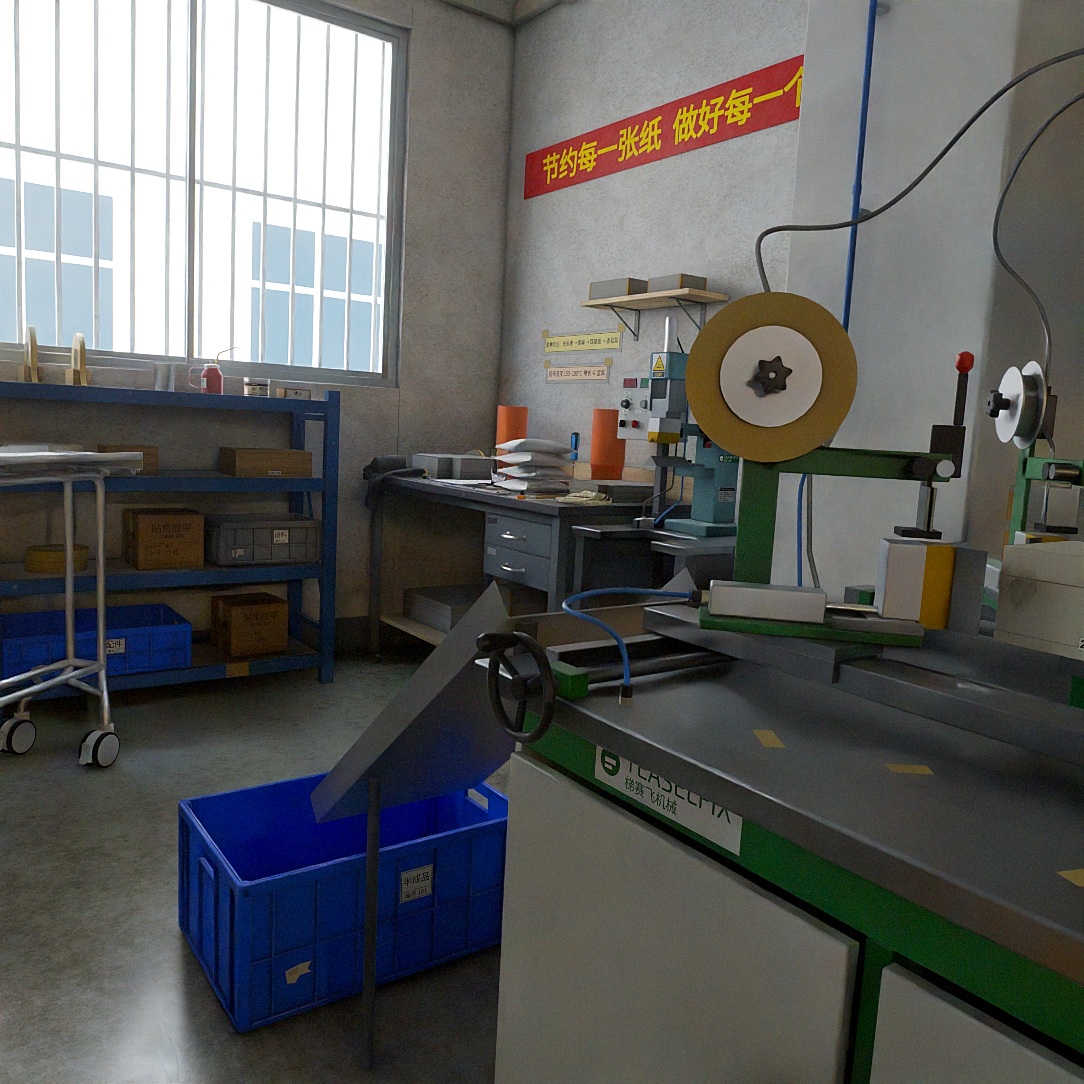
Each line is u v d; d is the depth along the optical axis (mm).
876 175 2063
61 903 1917
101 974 1686
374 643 4051
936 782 732
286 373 3792
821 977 693
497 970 1769
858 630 919
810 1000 702
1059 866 593
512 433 3897
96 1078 1423
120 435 3412
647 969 857
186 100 3470
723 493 2754
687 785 761
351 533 4024
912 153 1989
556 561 2895
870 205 2078
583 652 1025
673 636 1088
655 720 852
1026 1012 584
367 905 1444
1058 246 1992
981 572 890
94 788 2499
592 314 3778
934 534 923
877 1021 654
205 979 1690
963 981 618
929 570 913
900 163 2013
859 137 2042
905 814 665
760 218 3041
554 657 1011
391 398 4052
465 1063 1506
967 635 1312
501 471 3355
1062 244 2002
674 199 3368
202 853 1706
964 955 617
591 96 3740
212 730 3001
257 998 1549
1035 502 1572
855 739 828
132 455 2663
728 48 3131
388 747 1334
